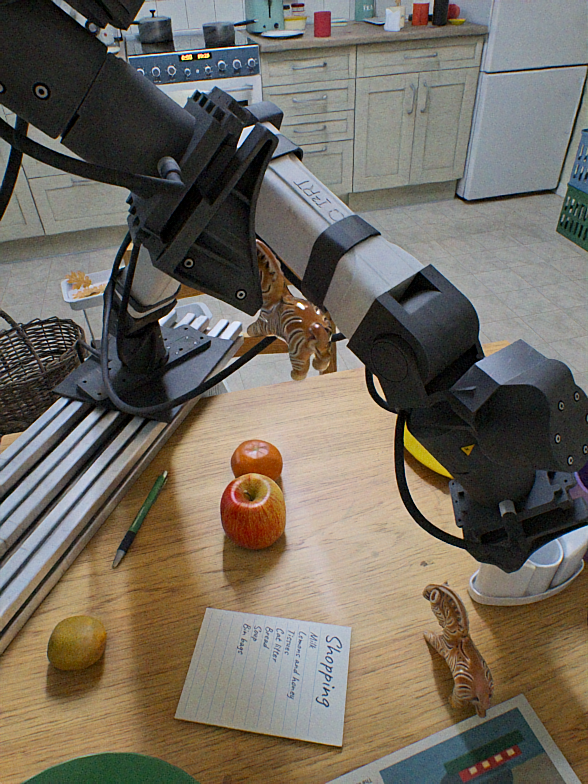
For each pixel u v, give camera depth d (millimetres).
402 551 603
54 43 258
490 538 450
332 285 403
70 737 473
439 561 591
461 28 2632
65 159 249
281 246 427
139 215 321
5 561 597
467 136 3014
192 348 823
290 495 670
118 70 279
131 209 341
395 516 639
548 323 2242
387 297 372
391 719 474
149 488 689
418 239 2903
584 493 539
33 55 255
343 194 3118
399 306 371
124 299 570
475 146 2999
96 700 496
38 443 702
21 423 1885
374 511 646
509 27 2650
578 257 2674
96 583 589
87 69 268
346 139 2865
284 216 408
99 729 477
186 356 817
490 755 443
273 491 593
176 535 632
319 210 400
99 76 272
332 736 462
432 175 3108
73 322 1907
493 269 2615
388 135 2913
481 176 3111
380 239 406
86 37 270
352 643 527
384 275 383
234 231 338
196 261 341
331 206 407
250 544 591
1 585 547
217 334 881
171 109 299
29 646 537
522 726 458
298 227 403
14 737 475
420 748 449
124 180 256
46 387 1726
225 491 599
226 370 458
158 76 2459
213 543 622
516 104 2899
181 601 568
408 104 2829
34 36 253
